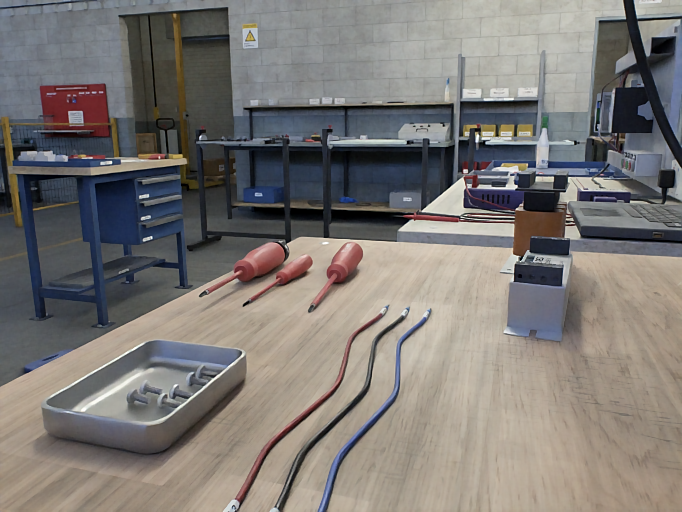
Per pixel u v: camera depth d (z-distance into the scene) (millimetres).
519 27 6059
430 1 6270
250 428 366
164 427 334
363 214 7021
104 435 339
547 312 525
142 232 3454
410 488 304
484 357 474
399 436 355
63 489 305
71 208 7821
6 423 374
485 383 426
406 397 405
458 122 6122
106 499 297
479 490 302
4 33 8048
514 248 733
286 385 426
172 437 341
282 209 7334
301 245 919
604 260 804
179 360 455
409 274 737
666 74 1414
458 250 875
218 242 5472
